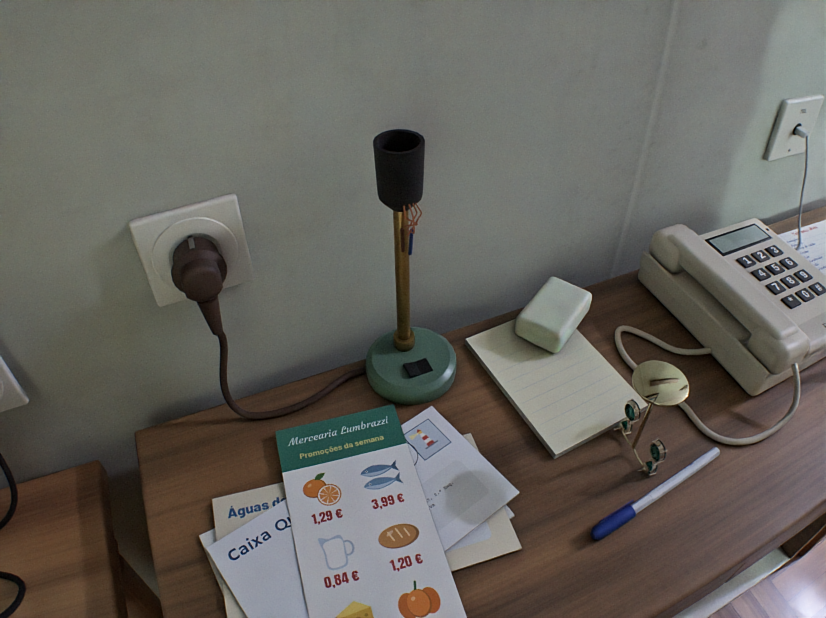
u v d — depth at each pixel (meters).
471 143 0.499
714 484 0.470
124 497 0.608
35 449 0.514
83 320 0.453
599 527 0.434
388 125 0.457
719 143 0.631
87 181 0.385
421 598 0.404
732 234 0.650
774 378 0.522
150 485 0.474
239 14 0.358
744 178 0.694
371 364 0.548
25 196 0.371
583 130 0.539
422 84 0.445
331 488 0.468
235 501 0.462
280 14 0.369
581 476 0.481
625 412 0.501
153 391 0.531
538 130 0.519
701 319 0.569
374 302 0.574
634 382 0.435
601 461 0.491
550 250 0.629
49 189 0.376
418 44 0.422
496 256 0.601
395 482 0.472
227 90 0.388
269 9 0.364
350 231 0.508
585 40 0.475
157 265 0.441
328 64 0.405
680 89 0.554
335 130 0.441
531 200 0.571
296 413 0.530
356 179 0.477
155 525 0.448
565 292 0.591
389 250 0.539
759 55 0.566
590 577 0.419
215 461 0.493
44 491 0.508
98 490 0.512
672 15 0.491
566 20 0.455
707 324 0.563
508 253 0.606
